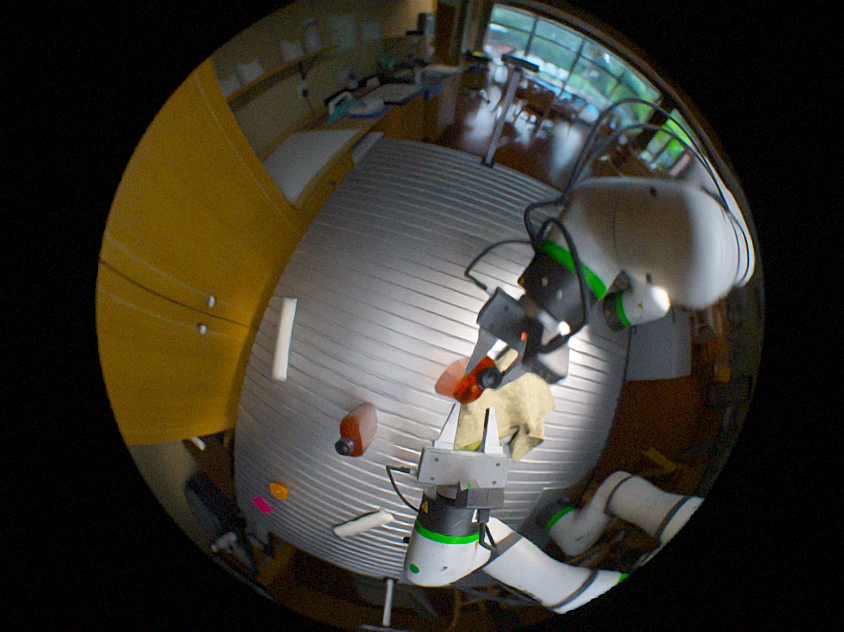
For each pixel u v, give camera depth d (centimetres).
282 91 46.9
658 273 8.9
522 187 71.9
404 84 92.5
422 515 18.4
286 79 41.8
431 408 50.4
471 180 70.6
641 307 41.6
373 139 105.6
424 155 73.4
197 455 36.5
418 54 115.8
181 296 24.9
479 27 140.5
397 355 53.4
